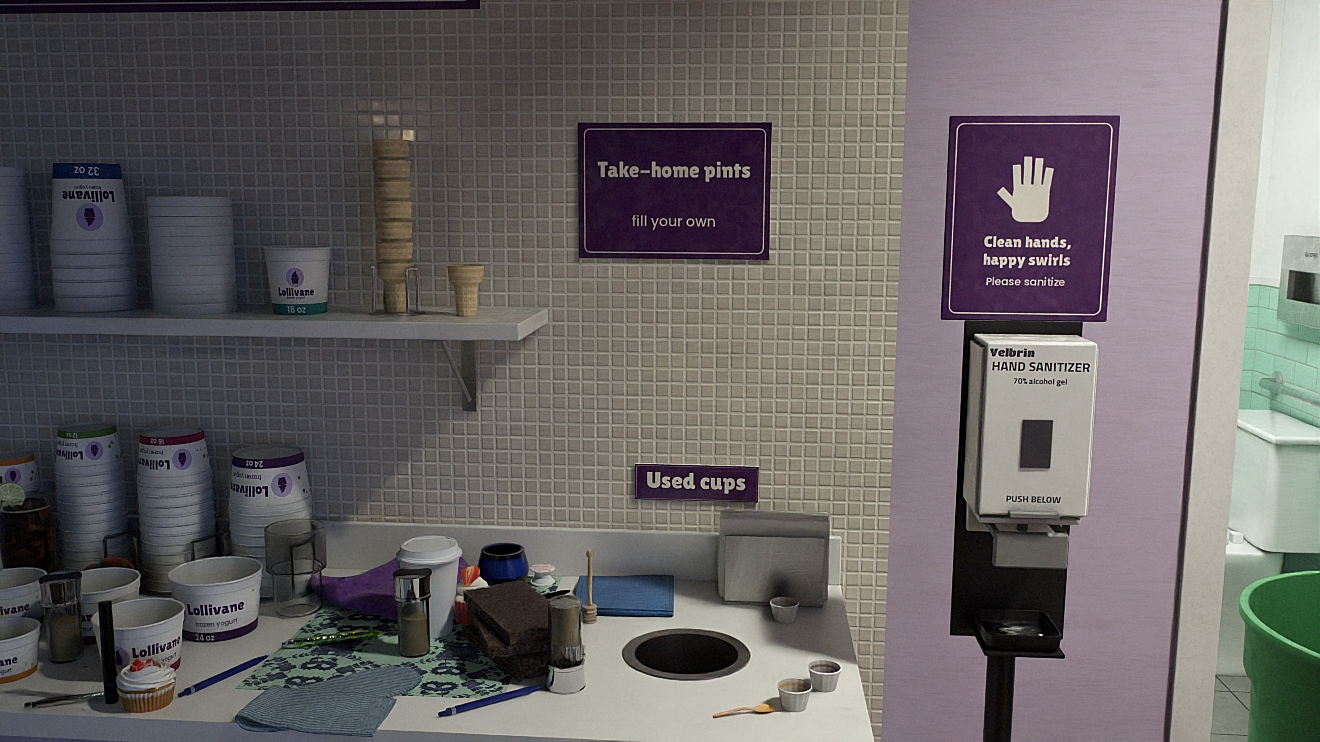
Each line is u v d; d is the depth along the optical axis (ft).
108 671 4.537
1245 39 5.423
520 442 6.084
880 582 6.030
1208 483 5.762
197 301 5.565
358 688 4.671
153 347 6.182
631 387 5.985
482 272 5.519
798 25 5.630
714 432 5.984
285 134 5.938
